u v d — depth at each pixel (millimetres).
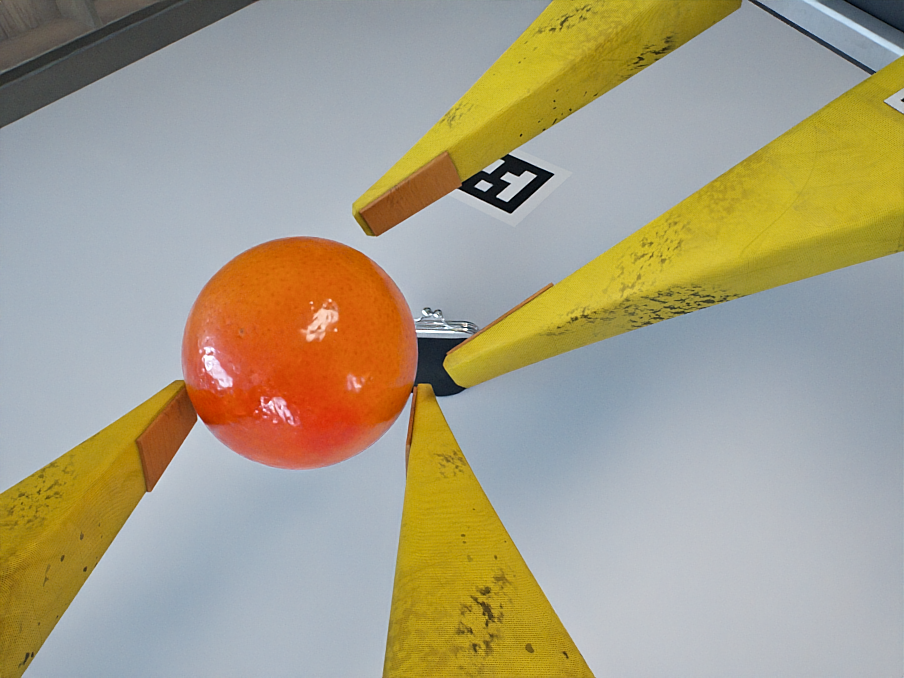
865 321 483
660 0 191
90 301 493
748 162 156
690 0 195
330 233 543
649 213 561
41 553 119
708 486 397
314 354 151
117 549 371
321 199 572
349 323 155
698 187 584
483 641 99
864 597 355
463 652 97
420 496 133
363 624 345
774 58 734
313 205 566
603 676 330
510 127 198
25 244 533
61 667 332
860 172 145
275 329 150
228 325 153
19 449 412
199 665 332
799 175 149
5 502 129
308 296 153
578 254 528
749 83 699
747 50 745
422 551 118
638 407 433
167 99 675
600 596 355
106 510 140
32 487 134
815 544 374
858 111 151
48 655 335
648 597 354
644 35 196
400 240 538
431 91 687
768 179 152
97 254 526
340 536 376
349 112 661
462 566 114
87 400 436
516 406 434
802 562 367
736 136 635
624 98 679
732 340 471
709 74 711
